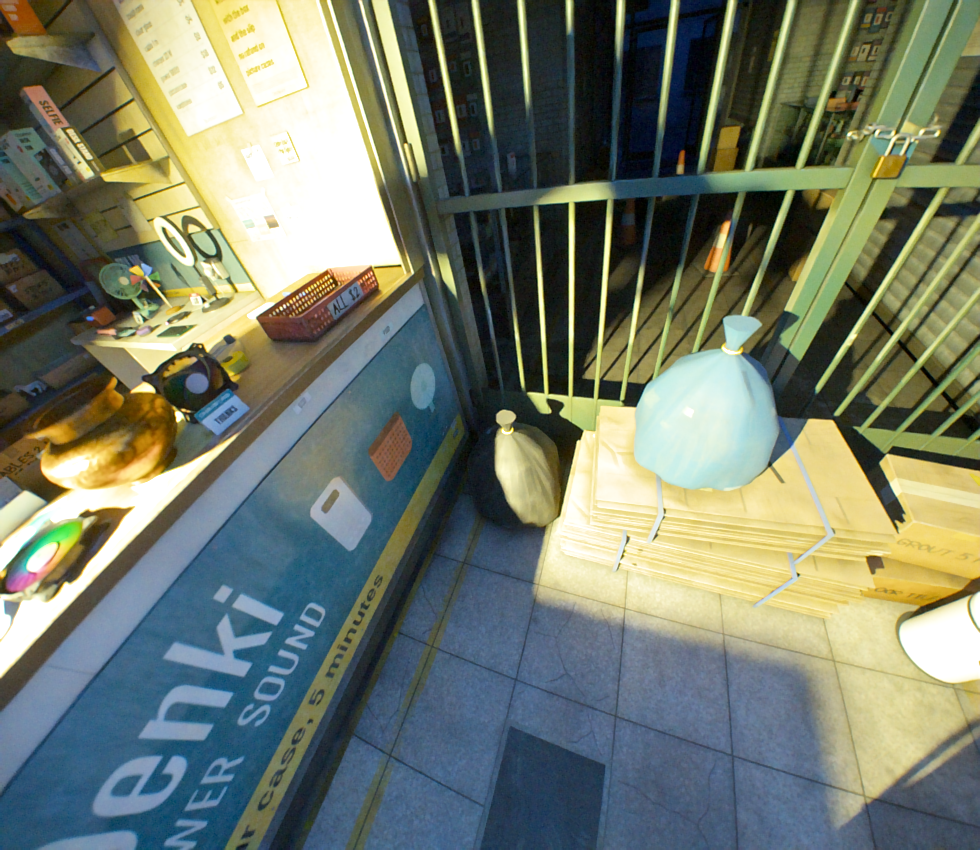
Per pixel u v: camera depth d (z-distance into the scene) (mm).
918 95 508
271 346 814
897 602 925
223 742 603
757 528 798
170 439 520
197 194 1136
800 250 2264
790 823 672
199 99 890
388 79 761
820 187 651
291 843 776
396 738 914
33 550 441
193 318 1302
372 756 891
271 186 1036
